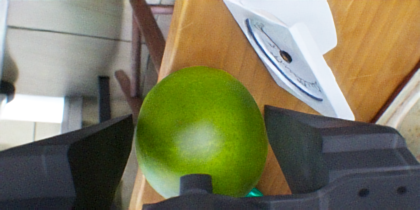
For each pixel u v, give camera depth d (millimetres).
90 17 1003
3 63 1019
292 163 185
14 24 976
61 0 968
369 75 289
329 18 258
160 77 273
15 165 148
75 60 1053
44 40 1010
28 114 1102
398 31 275
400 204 142
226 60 260
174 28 249
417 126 286
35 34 998
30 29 990
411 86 291
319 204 141
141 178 300
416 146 282
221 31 249
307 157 166
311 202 141
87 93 1109
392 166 140
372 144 149
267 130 220
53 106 1105
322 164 149
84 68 1069
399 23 272
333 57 275
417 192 141
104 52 1058
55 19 989
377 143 149
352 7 258
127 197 875
